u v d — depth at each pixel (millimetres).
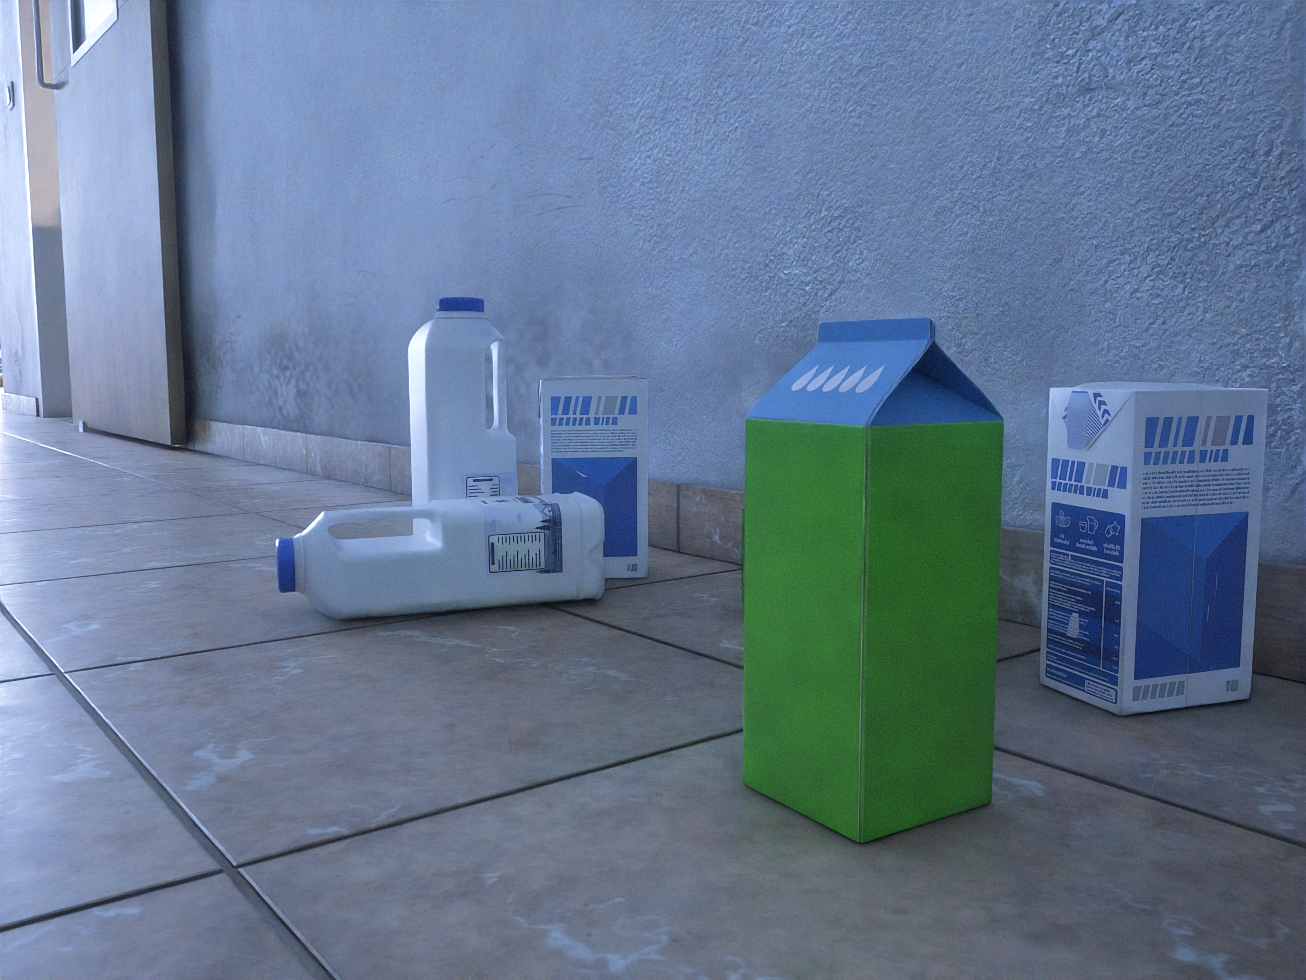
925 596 441
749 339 1021
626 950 358
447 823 457
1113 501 589
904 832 448
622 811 470
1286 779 503
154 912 383
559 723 585
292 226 1904
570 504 863
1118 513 586
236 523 1319
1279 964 348
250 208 2067
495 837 444
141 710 608
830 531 437
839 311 932
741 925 374
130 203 2541
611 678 668
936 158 843
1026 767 519
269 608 860
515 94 1310
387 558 811
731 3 1009
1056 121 763
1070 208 759
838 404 439
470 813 468
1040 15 767
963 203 827
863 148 899
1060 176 763
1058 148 763
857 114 902
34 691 642
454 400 919
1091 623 608
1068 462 620
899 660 436
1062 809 470
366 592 808
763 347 1007
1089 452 604
